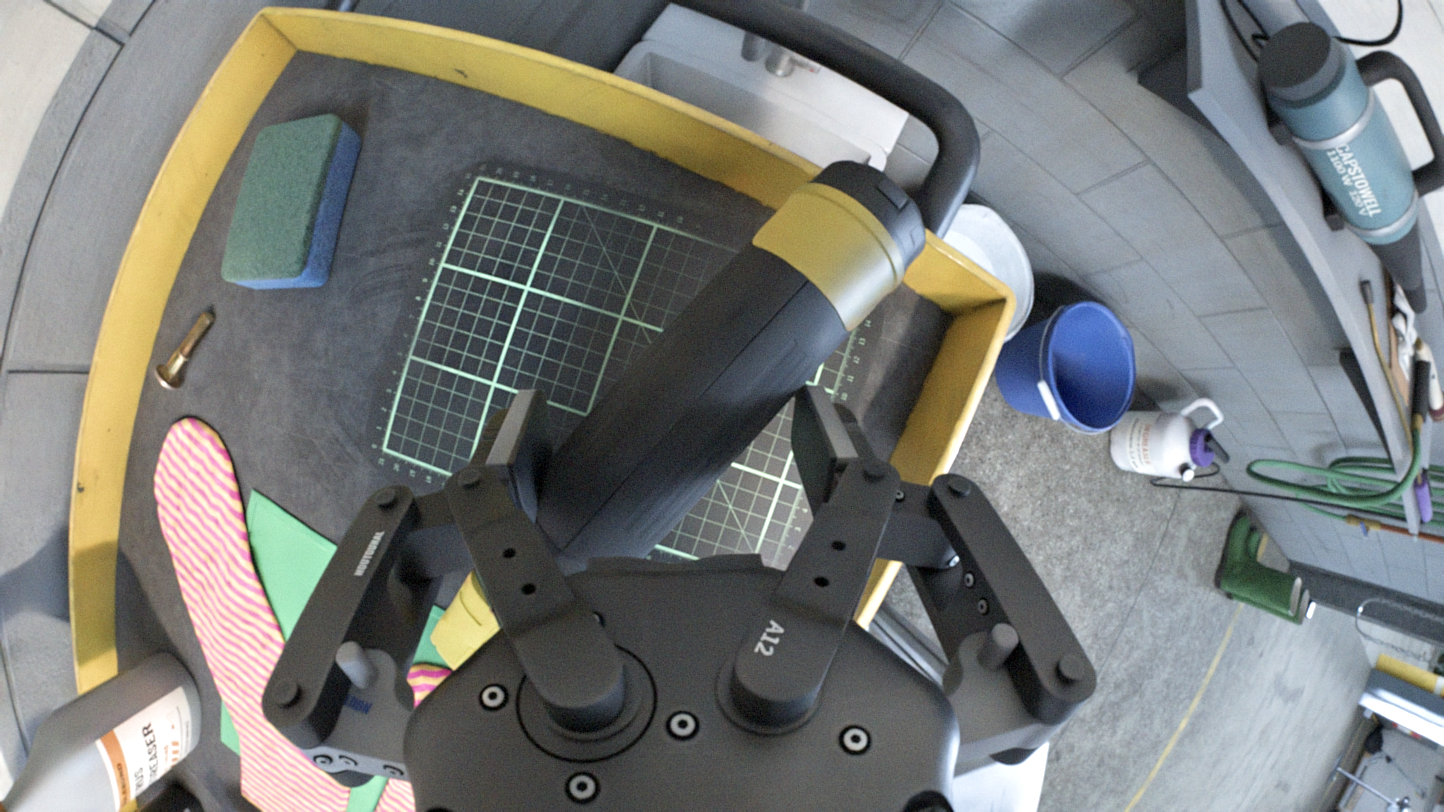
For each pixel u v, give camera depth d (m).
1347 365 0.488
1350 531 0.865
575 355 0.252
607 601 0.085
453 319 0.245
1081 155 0.658
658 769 0.063
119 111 0.123
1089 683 0.069
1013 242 0.918
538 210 0.243
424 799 0.056
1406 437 0.273
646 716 0.069
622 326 0.252
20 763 0.113
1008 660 0.080
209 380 0.235
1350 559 0.964
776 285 0.127
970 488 0.107
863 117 0.806
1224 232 0.561
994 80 0.622
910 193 1.082
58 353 0.157
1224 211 0.524
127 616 0.241
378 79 0.226
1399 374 0.264
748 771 0.063
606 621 0.082
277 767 0.255
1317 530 1.045
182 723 0.226
